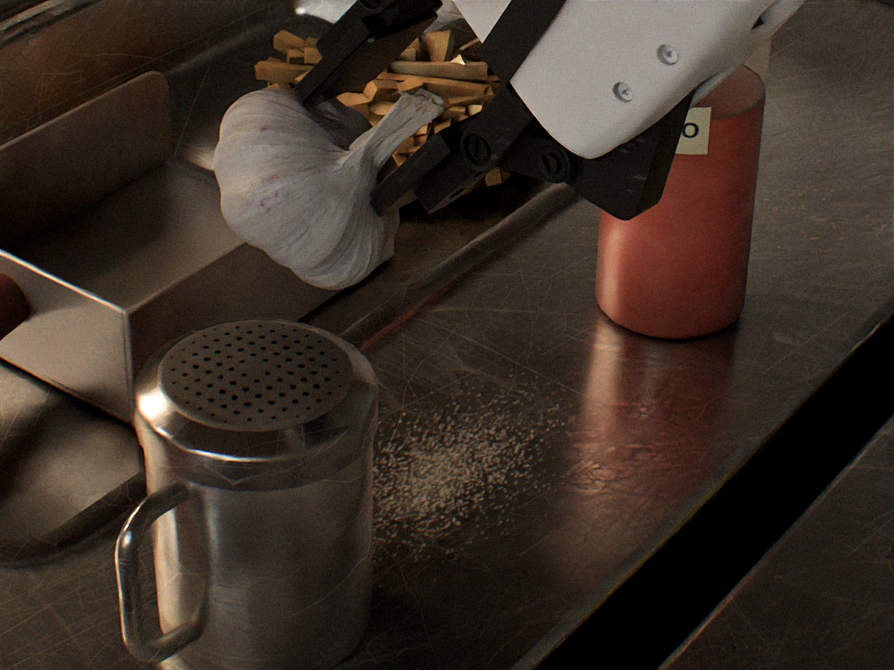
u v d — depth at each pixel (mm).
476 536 709
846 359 825
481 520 717
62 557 684
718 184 798
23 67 1050
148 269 955
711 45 503
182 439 596
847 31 1101
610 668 705
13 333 874
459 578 688
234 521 603
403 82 1057
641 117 521
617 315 831
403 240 1000
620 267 822
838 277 875
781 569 714
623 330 832
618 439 764
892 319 858
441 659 650
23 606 660
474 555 699
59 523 790
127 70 1115
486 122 559
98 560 685
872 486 759
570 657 673
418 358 807
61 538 689
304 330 644
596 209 919
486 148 562
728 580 780
